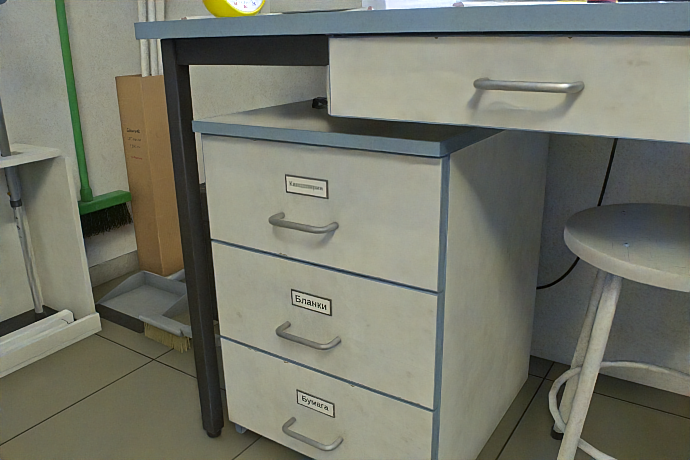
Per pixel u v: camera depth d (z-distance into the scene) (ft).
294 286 2.982
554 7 1.804
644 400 3.876
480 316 3.035
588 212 2.900
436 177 2.375
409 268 2.565
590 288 4.088
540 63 1.911
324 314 2.912
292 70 5.014
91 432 3.690
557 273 4.194
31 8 4.929
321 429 3.160
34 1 4.940
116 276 6.089
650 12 1.661
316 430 3.184
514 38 1.936
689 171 3.544
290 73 5.034
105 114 5.712
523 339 3.891
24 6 4.876
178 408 3.930
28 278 4.766
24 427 3.735
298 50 2.502
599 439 3.520
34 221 5.065
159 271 6.101
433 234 2.453
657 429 3.583
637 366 3.272
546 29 1.835
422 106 2.189
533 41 1.905
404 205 2.494
